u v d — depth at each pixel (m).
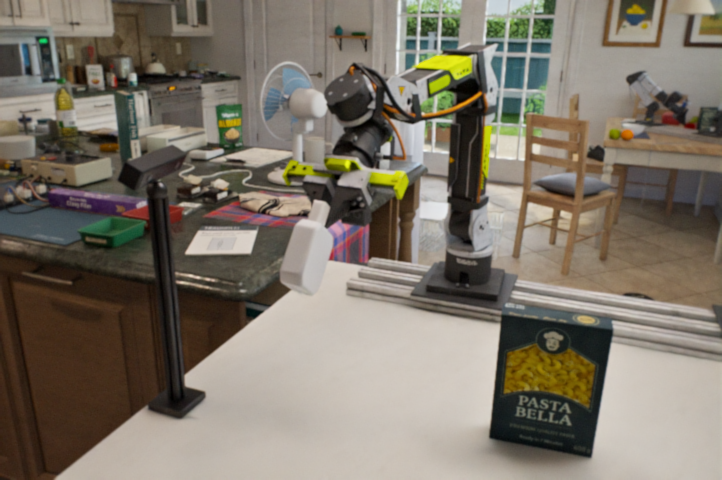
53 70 4.515
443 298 1.184
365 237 1.859
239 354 1.039
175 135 2.671
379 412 0.888
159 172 0.770
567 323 0.752
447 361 1.029
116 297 1.438
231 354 1.038
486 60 1.054
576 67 5.428
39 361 1.617
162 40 6.440
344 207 0.829
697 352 1.052
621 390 0.954
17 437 1.761
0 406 1.746
